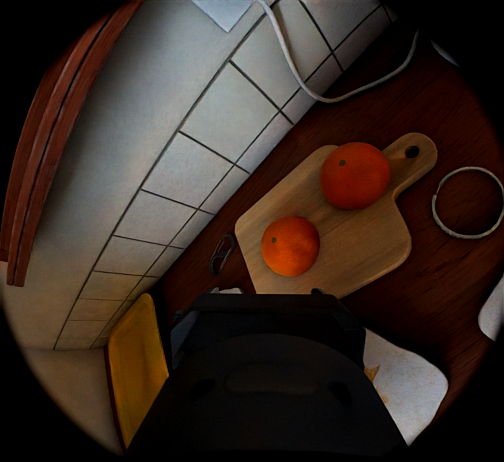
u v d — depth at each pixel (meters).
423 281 0.200
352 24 0.251
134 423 0.452
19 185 0.219
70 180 0.267
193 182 0.343
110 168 0.280
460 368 0.163
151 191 0.324
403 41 0.252
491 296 0.155
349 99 0.290
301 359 0.063
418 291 0.201
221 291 0.354
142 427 0.053
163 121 0.266
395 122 0.245
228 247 0.378
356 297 0.236
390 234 0.214
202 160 0.321
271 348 0.067
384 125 0.253
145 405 0.435
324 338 0.105
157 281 0.498
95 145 0.251
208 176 0.346
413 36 0.243
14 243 0.202
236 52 0.234
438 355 0.178
